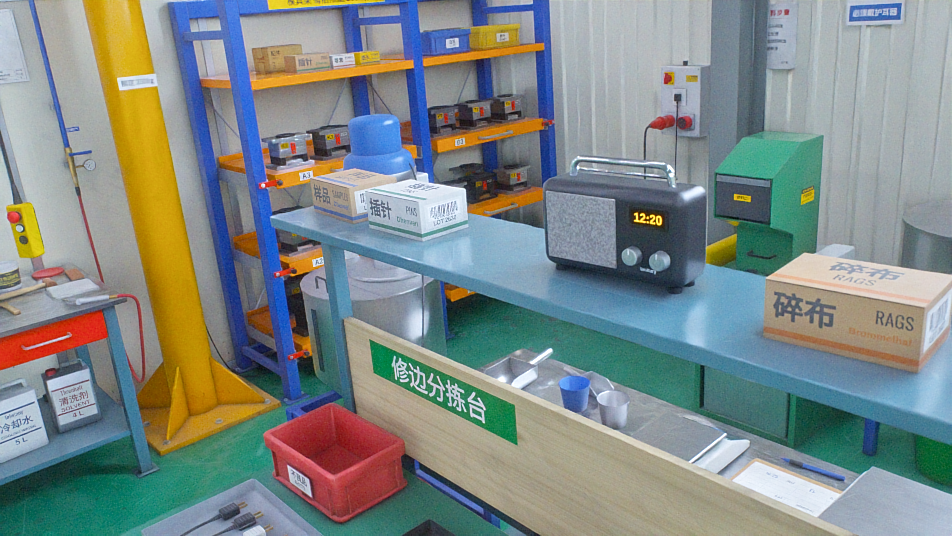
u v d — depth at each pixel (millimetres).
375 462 1713
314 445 1948
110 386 3970
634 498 1346
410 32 3998
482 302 5059
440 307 2431
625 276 1210
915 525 1385
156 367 4107
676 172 4425
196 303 3738
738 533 1195
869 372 897
